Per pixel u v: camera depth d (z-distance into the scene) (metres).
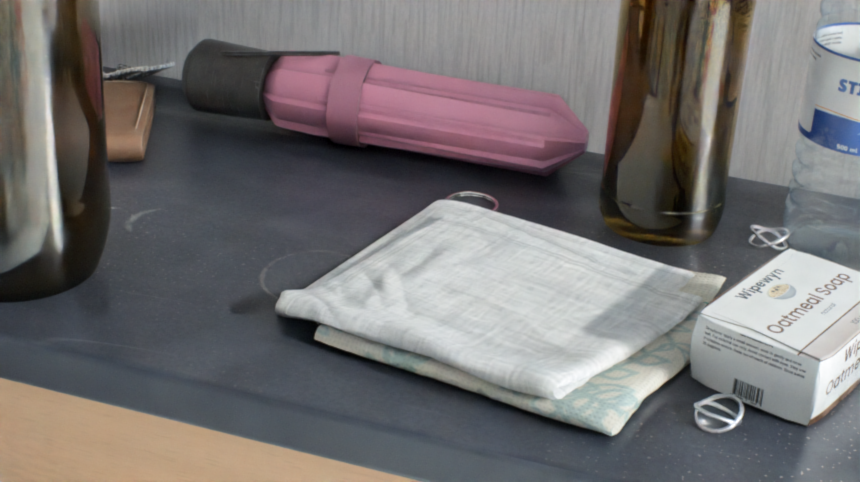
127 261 0.701
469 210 0.762
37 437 0.668
